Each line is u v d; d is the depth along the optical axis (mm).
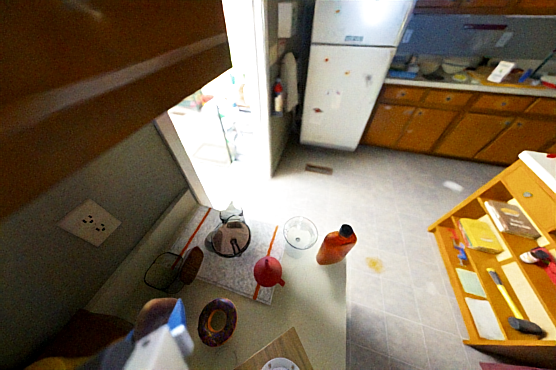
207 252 614
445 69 1892
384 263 1440
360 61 1627
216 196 1929
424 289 1313
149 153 521
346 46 1582
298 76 2555
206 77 248
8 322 319
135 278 537
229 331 453
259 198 1904
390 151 2428
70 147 127
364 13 1404
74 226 379
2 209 104
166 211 619
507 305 1002
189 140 2661
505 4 1469
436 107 1875
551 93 1532
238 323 485
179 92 209
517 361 1047
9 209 106
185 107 3421
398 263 1439
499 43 1830
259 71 1258
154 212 582
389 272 1394
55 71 99
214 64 259
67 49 102
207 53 241
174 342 172
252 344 456
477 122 1849
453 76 1781
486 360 1060
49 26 94
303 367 420
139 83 163
